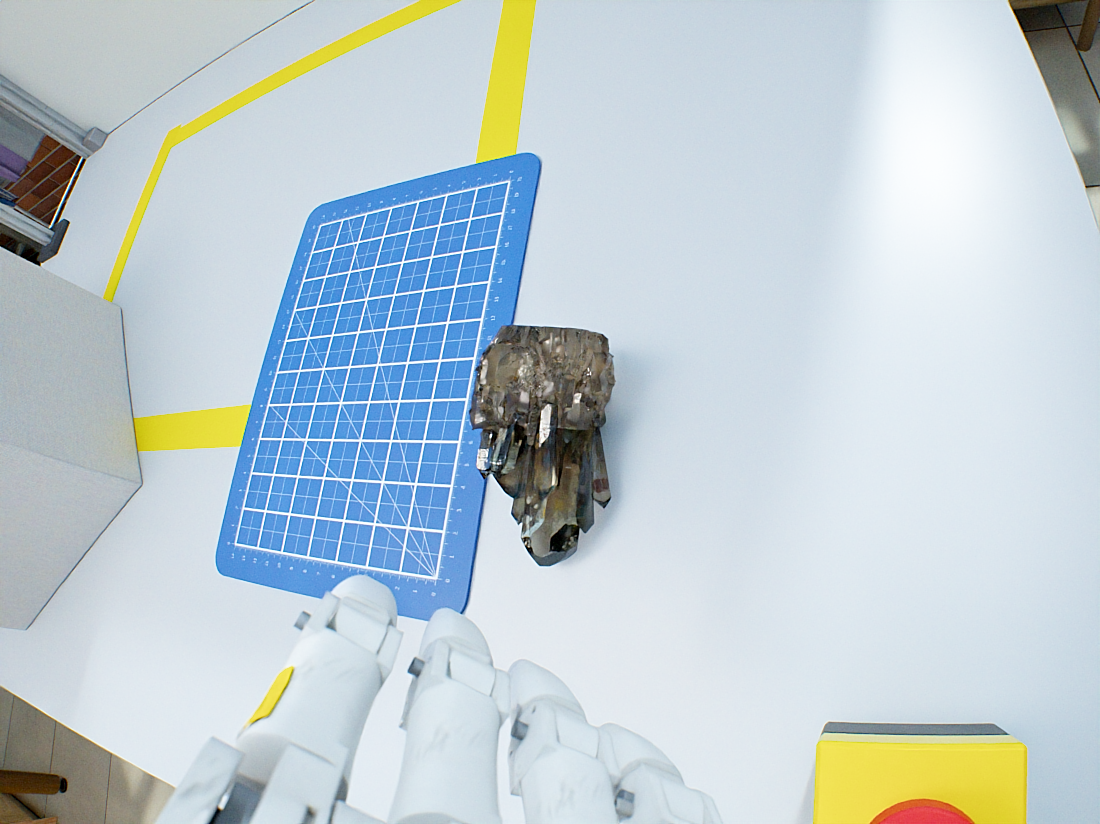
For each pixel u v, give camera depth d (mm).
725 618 268
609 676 281
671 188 353
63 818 1498
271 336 466
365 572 355
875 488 258
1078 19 977
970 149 283
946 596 232
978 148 281
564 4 455
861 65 325
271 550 394
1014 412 241
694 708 260
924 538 243
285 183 540
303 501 395
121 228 701
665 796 94
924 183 289
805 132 327
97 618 471
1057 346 240
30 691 495
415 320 402
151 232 648
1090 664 199
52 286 536
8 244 2787
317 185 514
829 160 316
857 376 276
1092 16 885
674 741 259
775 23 361
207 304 533
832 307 291
